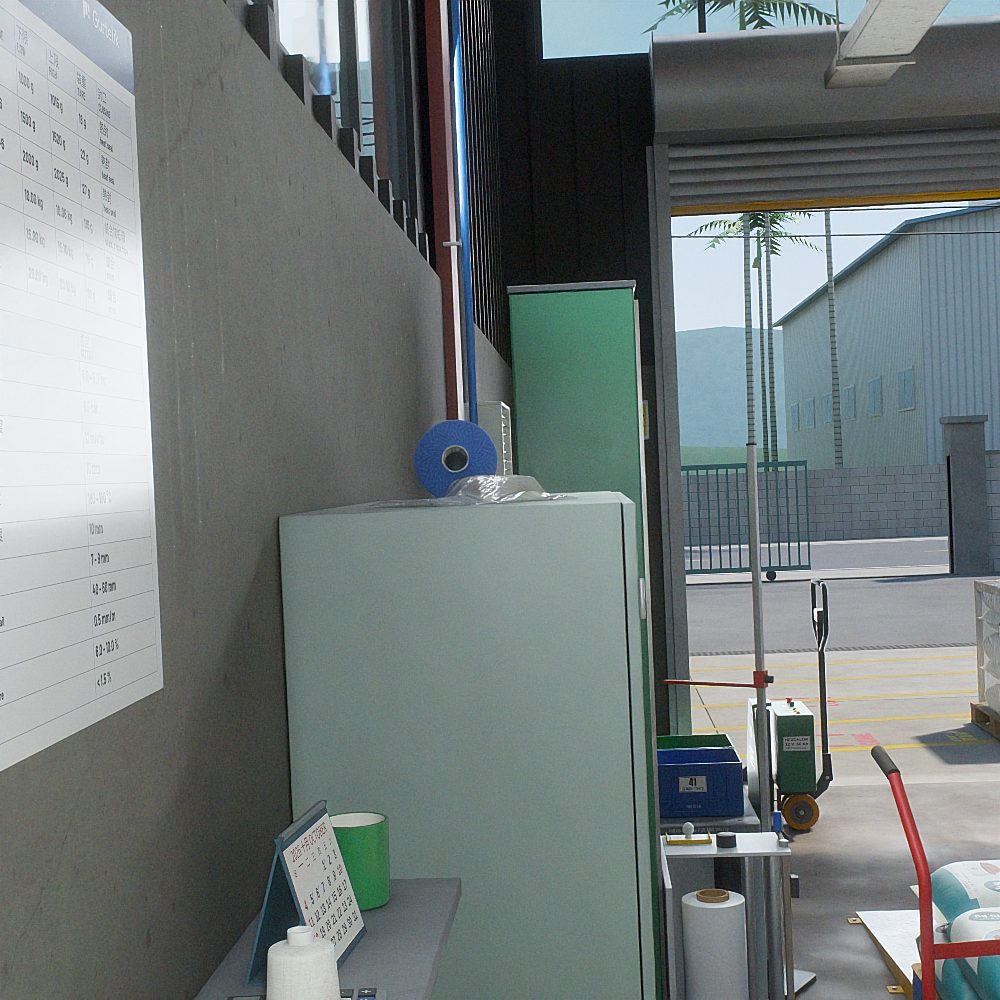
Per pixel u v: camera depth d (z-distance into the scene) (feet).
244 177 5.918
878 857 22.638
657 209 26.906
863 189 26.740
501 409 15.606
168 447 4.685
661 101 25.614
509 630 6.172
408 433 10.976
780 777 24.053
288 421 6.584
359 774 6.225
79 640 3.780
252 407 5.886
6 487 3.349
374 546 6.197
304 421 6.957
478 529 6.170
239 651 5.502
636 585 6.143
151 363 4.539
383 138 13.473
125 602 4.164
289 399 6.627
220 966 4.939
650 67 26.374
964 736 32.043
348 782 6.229
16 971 3.311
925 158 26.661
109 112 4.206
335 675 6.221
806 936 19.038
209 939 4.921
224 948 5.108
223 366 5.442
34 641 3.477
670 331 26.946
